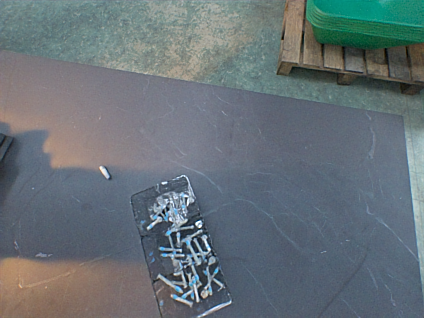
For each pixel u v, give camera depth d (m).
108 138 0.527
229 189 0.477
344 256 0.426
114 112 0.552
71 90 0.579
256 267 0.422
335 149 0.504
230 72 1.505
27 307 0.407
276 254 0.430
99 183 0.488
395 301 0.398
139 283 0.417
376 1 1.414
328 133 0.519
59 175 0.497
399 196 0.464
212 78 1.490
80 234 0.451
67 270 0.428
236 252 0.432
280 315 0.394
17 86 0.588
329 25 1.170
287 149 0.507
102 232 0.451
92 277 0.422
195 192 0.476
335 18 1.127
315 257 0.426
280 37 1.607
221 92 0.567
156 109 0.553
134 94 0.570
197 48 1.588
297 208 0.460
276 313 0.395
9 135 0.536
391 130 0.518
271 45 1.582
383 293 0.403
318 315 0.393
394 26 1.101
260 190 0.475
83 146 0.521
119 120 0.544
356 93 1.423
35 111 0.559
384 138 0.511
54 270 0.428
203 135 0.524
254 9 1.716
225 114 0.543
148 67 1.536
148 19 1.703
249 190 0.475
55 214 0.466
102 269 0.427
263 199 0.468
